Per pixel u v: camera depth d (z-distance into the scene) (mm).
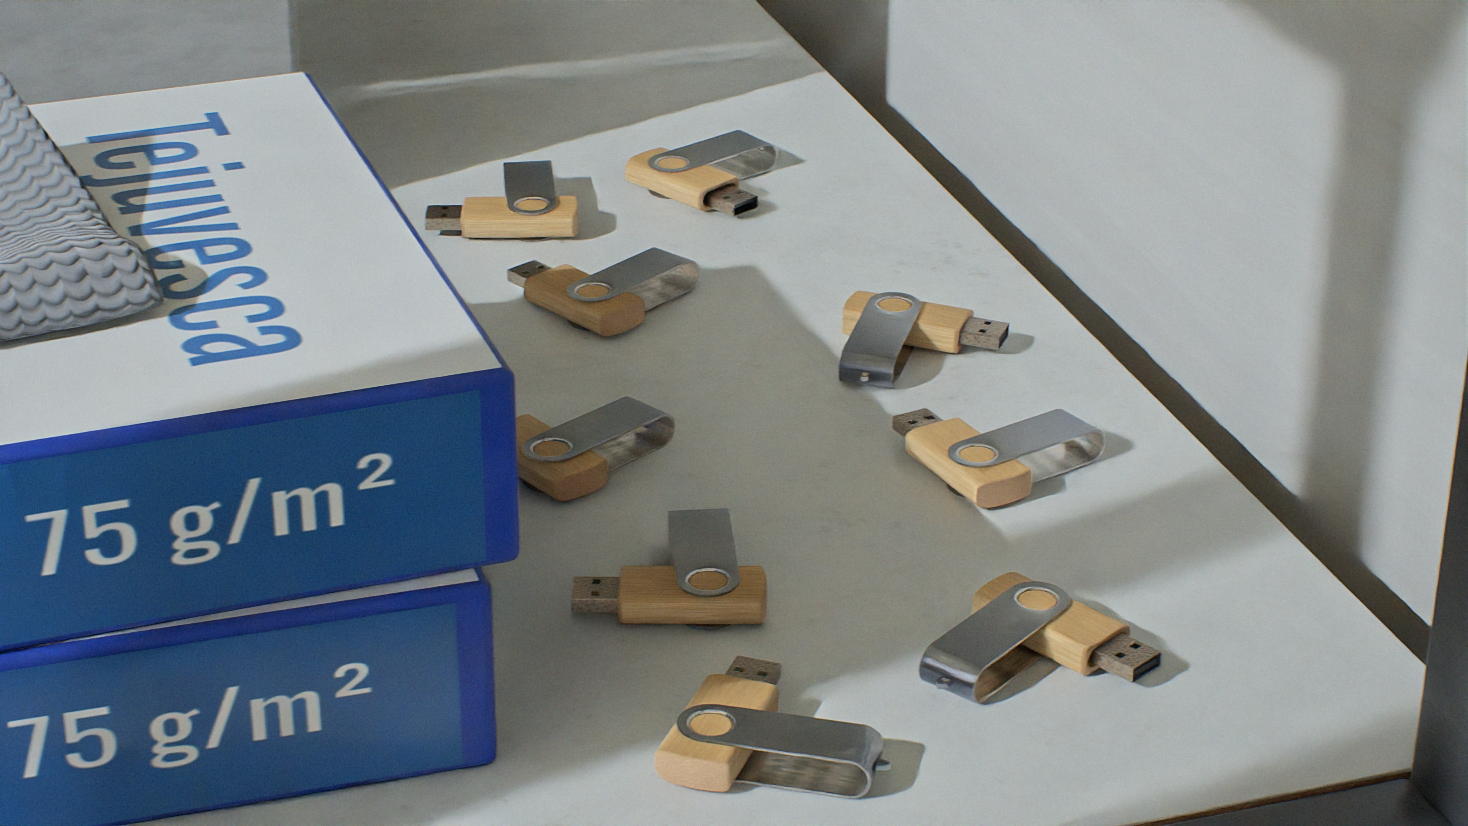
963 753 738
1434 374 809
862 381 915
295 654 699
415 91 1141
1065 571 818
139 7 984
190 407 675
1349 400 857
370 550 700
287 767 713
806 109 1126
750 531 837
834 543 831
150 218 771
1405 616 844
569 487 847
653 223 1029
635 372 926
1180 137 939
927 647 762
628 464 872
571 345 943
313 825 709
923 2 1136
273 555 691
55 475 663
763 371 927
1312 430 882
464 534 707
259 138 820
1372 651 782
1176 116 940
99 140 818
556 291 956
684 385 918
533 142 1095
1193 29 920
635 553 826
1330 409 869
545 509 848
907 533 836
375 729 715
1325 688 766
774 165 1076
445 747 724
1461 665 699
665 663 775
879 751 726
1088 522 843
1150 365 985
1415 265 811
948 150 1132
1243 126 897
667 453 878
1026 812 716
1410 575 838
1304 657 779
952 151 1129
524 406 905
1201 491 859
